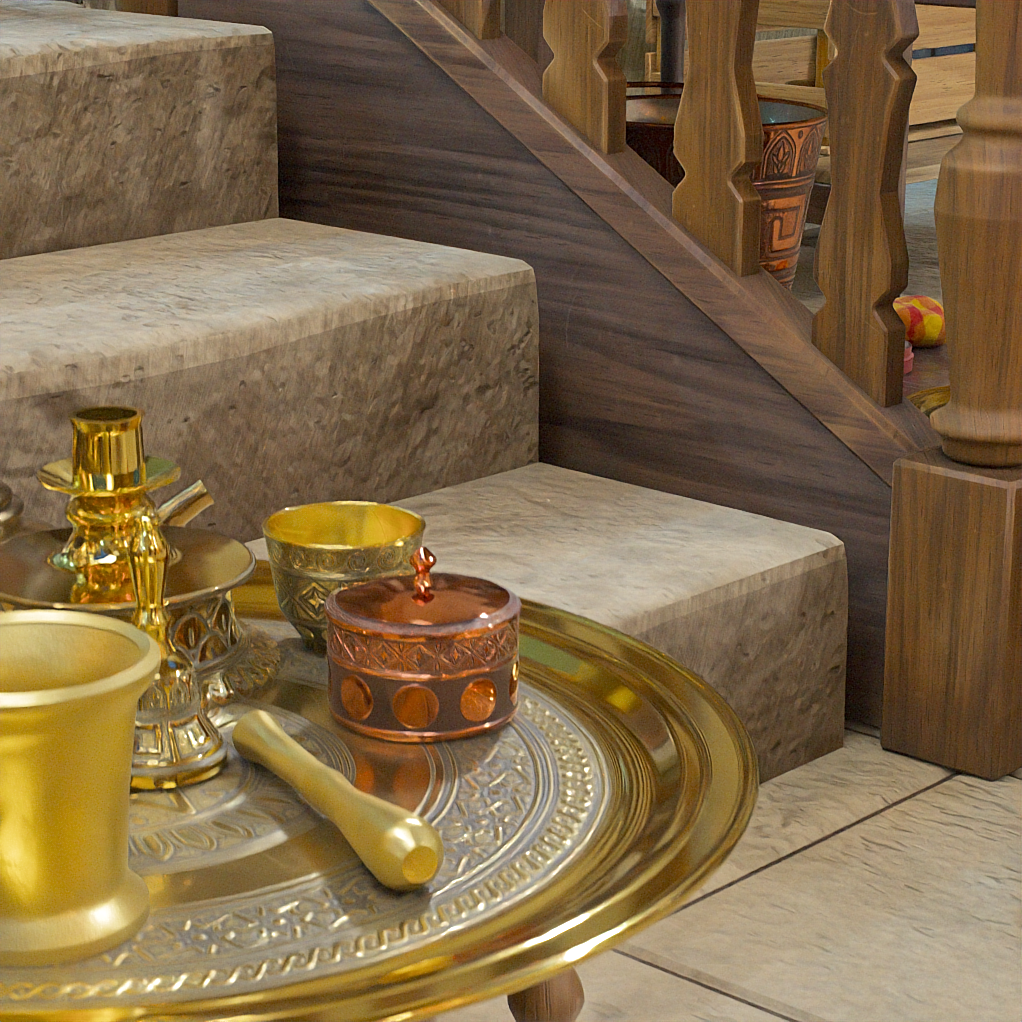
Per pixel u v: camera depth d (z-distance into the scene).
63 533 1.002
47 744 0.716
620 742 0.906
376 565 0.975
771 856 1.666
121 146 2.019
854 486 1.856
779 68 3.507
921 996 1.468
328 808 0.816
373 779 0.870
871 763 1.821
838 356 1.847
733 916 1.571
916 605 1.797
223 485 1.757
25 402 1.620
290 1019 0.682
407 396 1.879
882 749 1.848
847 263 1.825
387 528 1.024
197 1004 0.707
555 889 0.784
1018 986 1.482
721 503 1.945
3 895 0.731
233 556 0.975
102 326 1.719
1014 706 1.781
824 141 3.151
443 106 2.063
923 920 1.567
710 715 0.907
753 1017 1.441
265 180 2.136
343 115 2.144
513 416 1.971
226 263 1.945
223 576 0.950
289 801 0.851
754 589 1.740
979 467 1.765
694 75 1.886
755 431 1.909
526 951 0.724
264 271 1.914
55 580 0.940
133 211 2.040
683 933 1.548
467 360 1.921
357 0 2.106
